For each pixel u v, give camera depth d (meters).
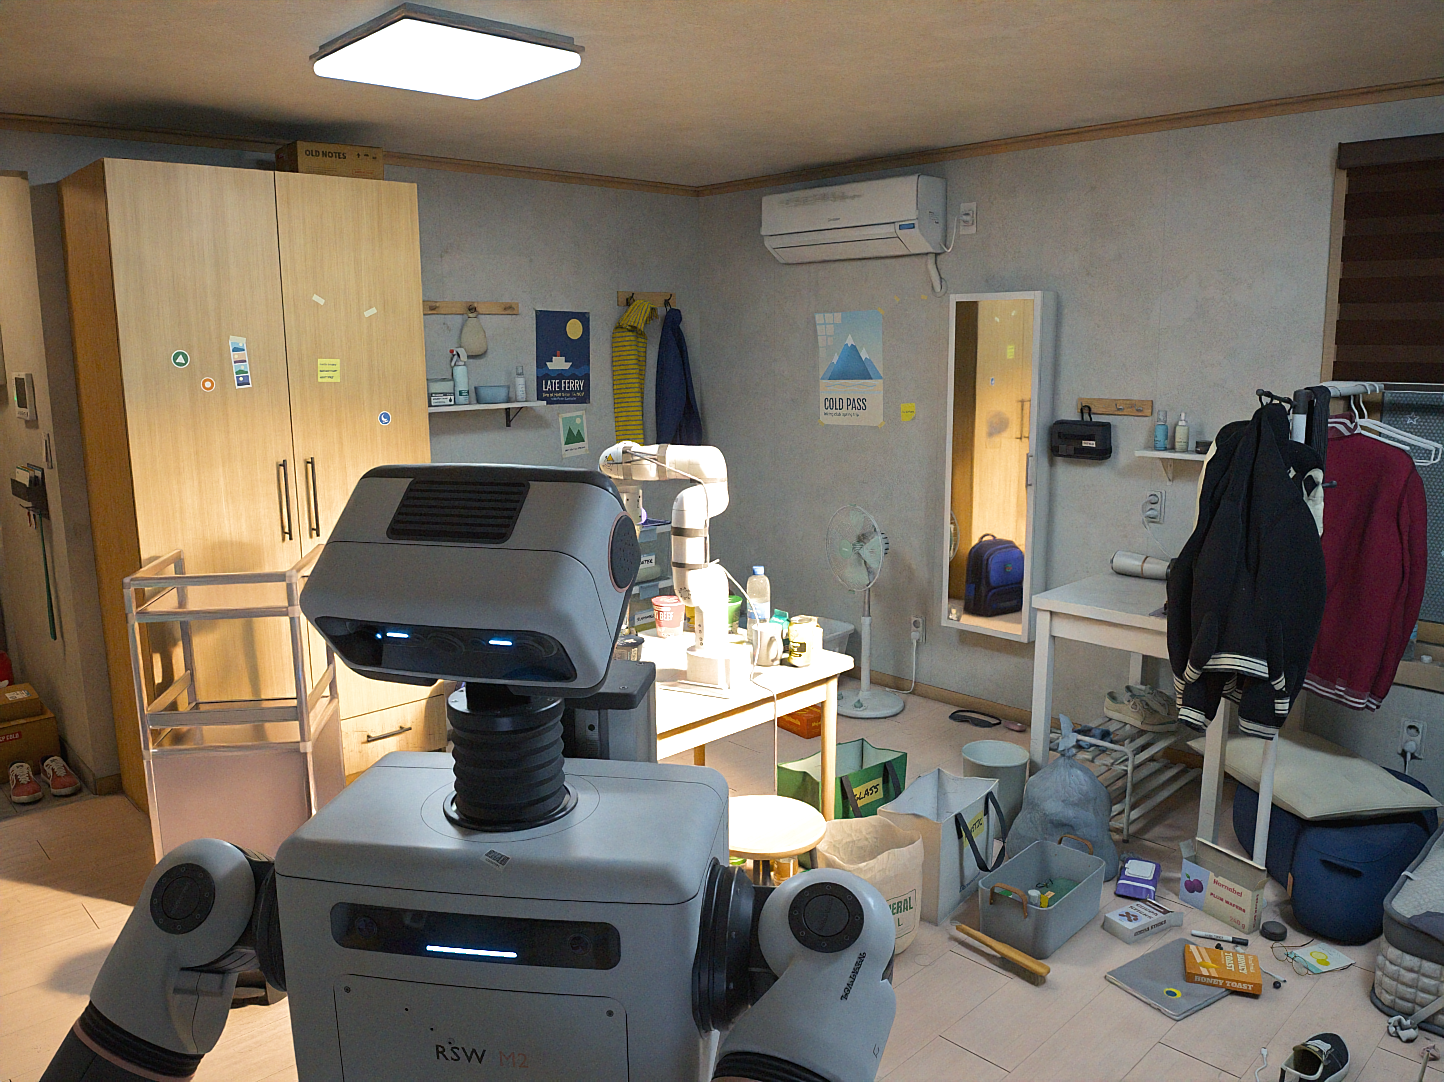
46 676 4.121
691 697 2.527
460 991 0.687
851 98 3.349
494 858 0.679
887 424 4.657
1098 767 3.892
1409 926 2.339
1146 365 3.789
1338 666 2.885
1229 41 2.673
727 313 5.274
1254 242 3.466
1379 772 2.945
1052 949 2.694
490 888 0.673
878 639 4.851
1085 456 3.922
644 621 4.717
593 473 0.674
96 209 3.086
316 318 3.473
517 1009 0.684
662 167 4.656
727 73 3.020
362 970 0.698
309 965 0.706
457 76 2.711
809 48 2.764
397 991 0.695
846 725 4.366
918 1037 2.385
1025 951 2.692
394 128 3.705
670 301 5.259
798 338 4.962
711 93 3.266
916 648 4.702
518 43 2.517
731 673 2.550
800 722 4.237
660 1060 0.681
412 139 3.913
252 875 0.759
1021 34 2.634
